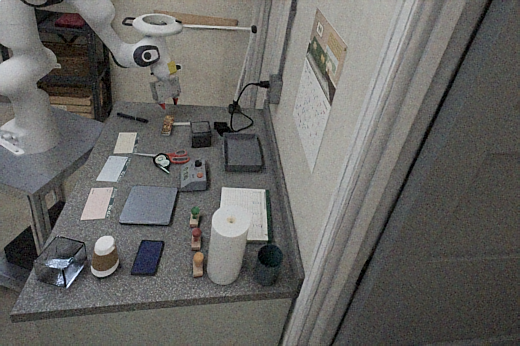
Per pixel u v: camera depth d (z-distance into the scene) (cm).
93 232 102.7
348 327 92.0
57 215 171.4
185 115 160.1
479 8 54.1
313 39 105.6
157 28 135.8
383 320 90.8
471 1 53.2
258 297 96.6
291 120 125.2
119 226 105.8
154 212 109.8
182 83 281.1
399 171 69.9
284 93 139.6
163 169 127.8
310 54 107.4
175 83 150.3
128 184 120.0
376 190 69.8
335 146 82.4
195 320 98.6
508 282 95.6
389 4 62.6
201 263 98.1
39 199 123.5
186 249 103.0
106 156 129.5
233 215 92.2
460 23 54.9
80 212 107.7
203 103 293.8
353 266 84.1
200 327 100.8
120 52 137.2
